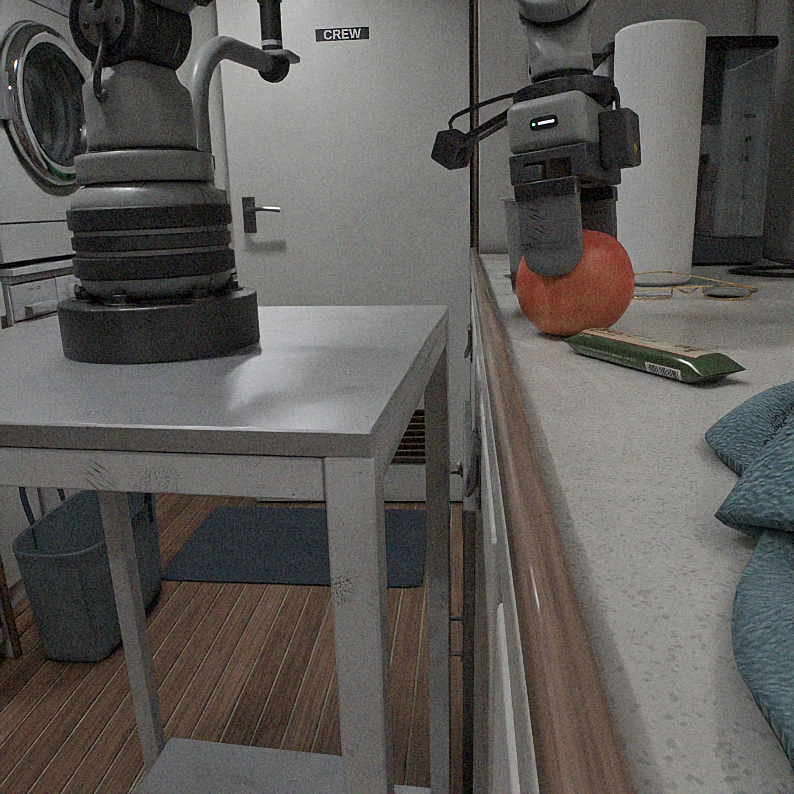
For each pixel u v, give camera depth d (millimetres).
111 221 552
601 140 458
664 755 119
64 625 1542
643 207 761
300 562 2015
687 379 359
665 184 749
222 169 2276
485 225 1352
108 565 1559
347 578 404
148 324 558
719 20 1215
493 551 354
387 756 444
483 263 1143
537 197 447
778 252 1147
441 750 991
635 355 390
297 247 2199
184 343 572
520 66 1269
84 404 447
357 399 440
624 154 452
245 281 2237
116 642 1617
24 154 1831
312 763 953
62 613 1531
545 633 126
